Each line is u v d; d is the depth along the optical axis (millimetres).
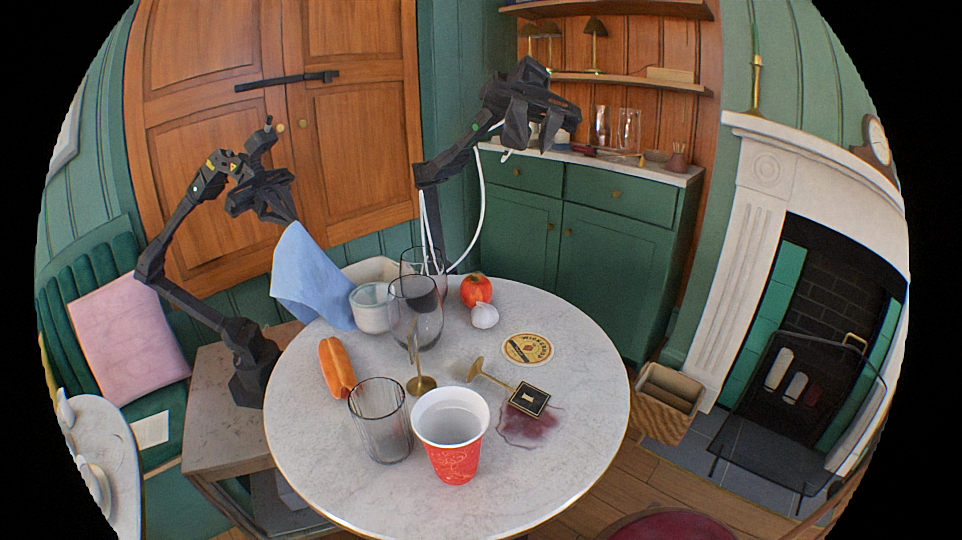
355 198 1374
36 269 394
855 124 526
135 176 731
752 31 699
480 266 2126
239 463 577
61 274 529
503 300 729
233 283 1108
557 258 1589
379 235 1559
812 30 486
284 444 416
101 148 608
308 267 557
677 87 1060
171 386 823
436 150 1616
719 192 1036
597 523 923
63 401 284
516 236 1714
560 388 511
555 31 1385
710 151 1268
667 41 1186
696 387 1202
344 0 1002
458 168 785
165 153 790
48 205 430
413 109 1407
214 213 986
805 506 700
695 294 1234
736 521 796
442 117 1569
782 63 674
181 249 933
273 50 916
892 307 535
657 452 1132
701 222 1418
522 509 346
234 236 1065
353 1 1027
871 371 648
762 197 871
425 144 1524
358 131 1276
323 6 961
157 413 719
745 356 1120
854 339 888
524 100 471
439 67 1449
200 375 779
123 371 672
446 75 1493
